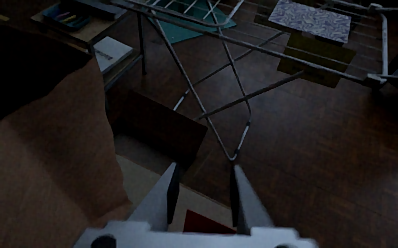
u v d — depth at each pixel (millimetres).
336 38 898
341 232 1278
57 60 260
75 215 333
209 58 2006
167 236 71
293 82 1919
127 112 1238
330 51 876
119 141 1281
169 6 2392
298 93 1852
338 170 1492
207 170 1421
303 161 1509
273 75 1948
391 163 1553
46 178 255
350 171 1495
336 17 987
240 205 119
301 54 918
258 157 1499
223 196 1338
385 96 1912
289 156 1521
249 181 1402
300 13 988
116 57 1602
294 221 1291
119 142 1278
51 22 1251
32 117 213
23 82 306
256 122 1657
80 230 349
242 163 1466
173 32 2150
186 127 1152
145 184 541
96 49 1631
